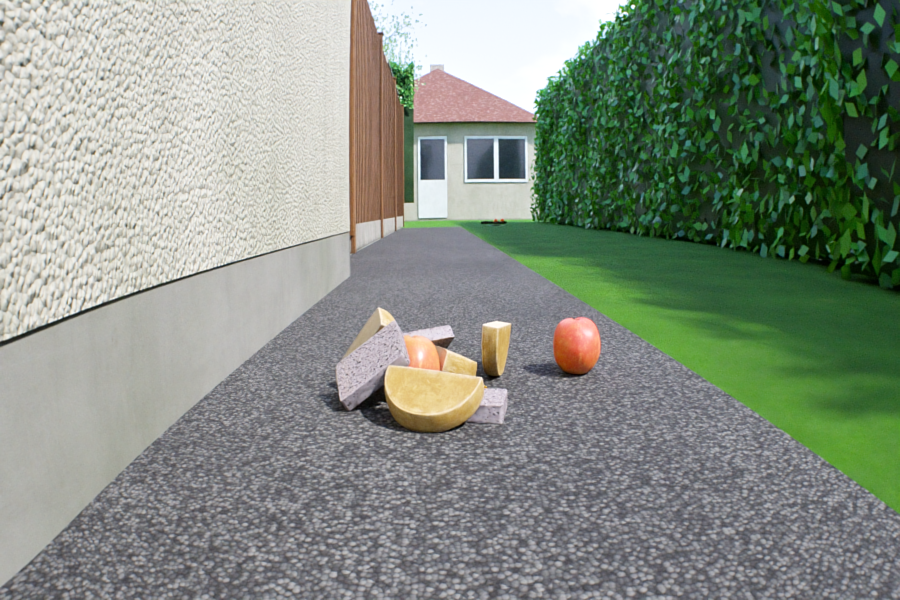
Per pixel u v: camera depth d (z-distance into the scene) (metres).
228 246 0.968
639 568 0.416
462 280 2.276
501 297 1.822
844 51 2.382
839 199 2.510
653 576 0.403
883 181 2.178
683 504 0.507
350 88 3.753
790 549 0.399
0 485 0.312
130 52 0.548
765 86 3.947
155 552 0.406
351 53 3.728
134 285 0.604
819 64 2.992
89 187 0.482
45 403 0.392
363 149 4.565
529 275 2.417
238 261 1.036
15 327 0.343
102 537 0.404
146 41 0.589
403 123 10.268
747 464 0.573
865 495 0.445
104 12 0.464
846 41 2.343
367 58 4.708
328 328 1.371
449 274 2.496
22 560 0.328
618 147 7.856
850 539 0.383
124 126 0.557
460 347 1.167
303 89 1.554
